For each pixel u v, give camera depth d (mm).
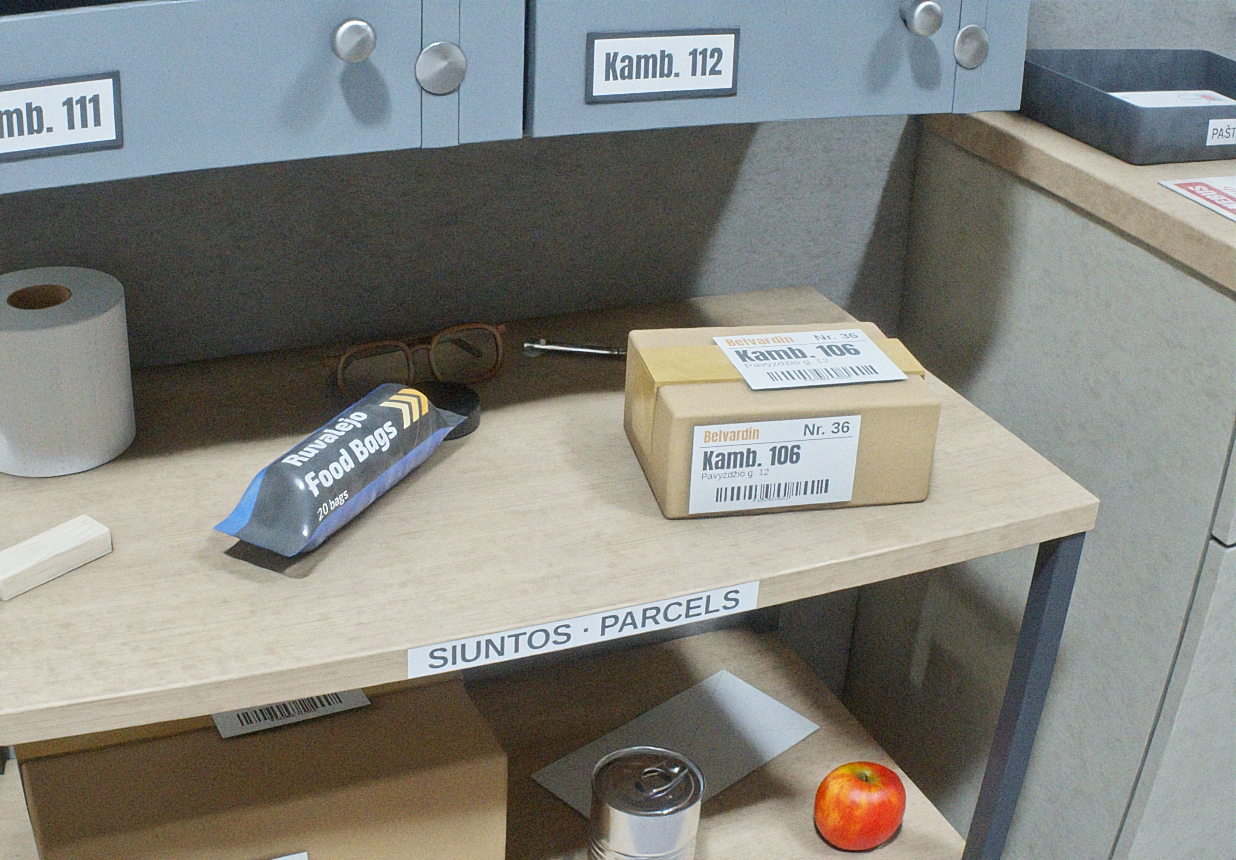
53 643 767
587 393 1043
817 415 872
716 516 896
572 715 1242
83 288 943
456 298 1137
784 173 1187
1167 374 966
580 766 1178
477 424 992
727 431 866
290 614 798
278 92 743
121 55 708
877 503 905
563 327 1144
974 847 1044
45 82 699
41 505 895
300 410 1014
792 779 1164
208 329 1082
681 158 1151
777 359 919
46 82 699
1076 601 1091
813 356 924
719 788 1152
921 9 817
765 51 823
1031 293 1102
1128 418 1012
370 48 725
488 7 760
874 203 1228
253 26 724
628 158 1136
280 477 830
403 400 913
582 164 1126
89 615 791
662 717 1235
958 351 1205
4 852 1065
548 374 1070
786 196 1196
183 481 925
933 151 1196
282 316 1097
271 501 830
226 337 1089
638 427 937
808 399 877
